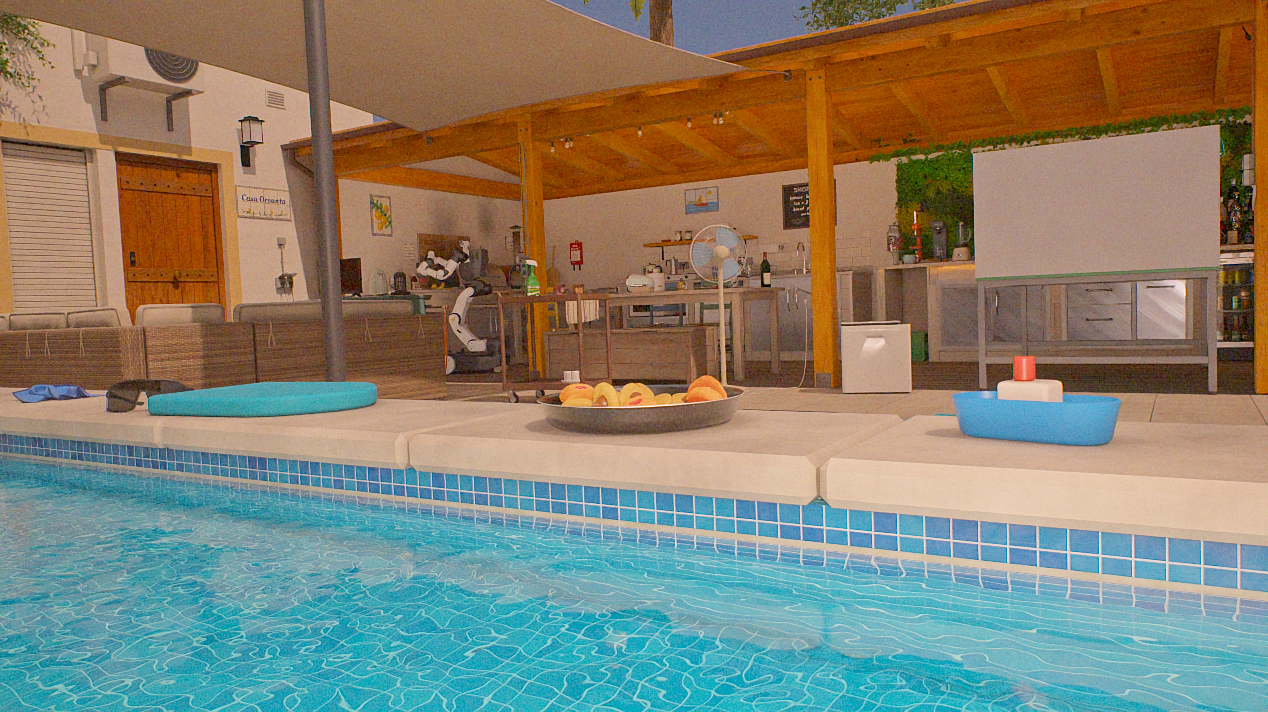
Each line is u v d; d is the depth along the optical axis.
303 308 5.521
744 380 7.189
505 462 1.089
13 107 6.716
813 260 6.296
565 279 11.582
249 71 6.304
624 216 11.040
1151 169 5.114
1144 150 5.126
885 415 1.177
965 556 0.833
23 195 6.860
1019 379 0.943
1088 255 5.313
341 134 8.233
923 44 6.759
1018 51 5.508
